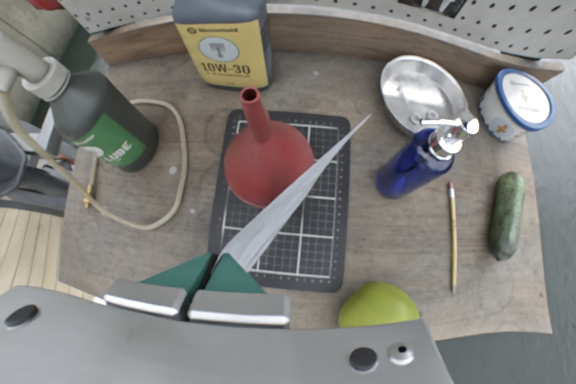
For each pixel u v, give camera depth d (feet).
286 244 1.108
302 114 1.237
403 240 1.102
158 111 1.291
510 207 0.959
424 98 1.212
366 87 1.275
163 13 1.011
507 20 0.776
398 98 1.214
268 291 1.078
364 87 1.276
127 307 0.220
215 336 0.181
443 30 0.933
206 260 0.337
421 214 1.123
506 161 1.162
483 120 1.188
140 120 1.054
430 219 1.116
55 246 4.042
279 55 1.338
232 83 1.217
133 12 0.964
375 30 1.081
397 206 1.136
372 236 1.112
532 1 0.705
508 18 0.768
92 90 0.714
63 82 0.604
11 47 0.471
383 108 1.246
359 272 1.081
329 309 1.051
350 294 1.062
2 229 4.174
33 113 8.569
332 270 1.077
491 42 0.895
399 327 0.182
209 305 0.229
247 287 0.277
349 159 1.180
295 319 1.047
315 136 1.210
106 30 1.133
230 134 1.228
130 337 0.166
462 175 1.155
